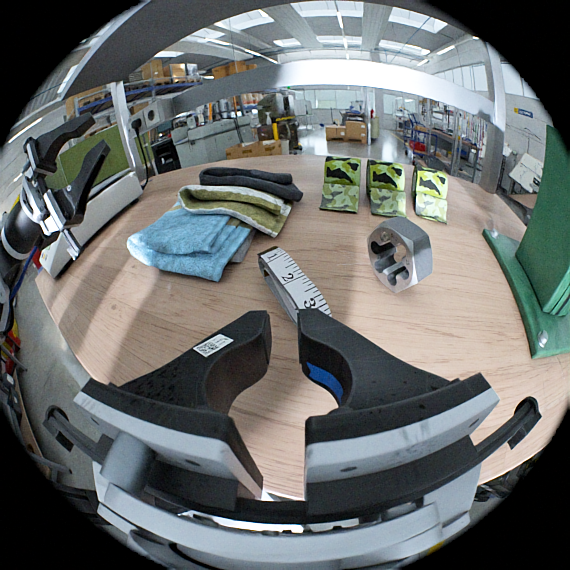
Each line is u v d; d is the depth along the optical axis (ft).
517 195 0.448
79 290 0.701
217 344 0.229
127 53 0.563
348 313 0.497
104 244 0.995
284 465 0.272
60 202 0.308
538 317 0.287
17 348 3.039
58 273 0.814
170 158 12.161
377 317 0.477
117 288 0.665
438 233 0.692
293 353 0.442
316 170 1.282
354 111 17.038
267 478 0.254
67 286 0.750
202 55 19.271
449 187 1.068
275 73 1.074
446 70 11.135
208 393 0.168
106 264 0.813
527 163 4.906
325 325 0.262
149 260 0.653
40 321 4.432
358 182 0.850
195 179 1.527
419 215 0.768
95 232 1.098
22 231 0.218
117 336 0.502
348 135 16.071
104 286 0.688
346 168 0.839
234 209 0.686
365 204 0.881
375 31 9.111
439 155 11.374
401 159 11.957
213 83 1.194
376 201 0.832
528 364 0.243
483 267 0.533
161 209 1.164
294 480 0.248
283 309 0.528
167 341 0.486
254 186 0.805
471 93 0.590
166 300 0.591
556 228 0.198
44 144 0.187
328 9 7.874
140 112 1.307
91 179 0.393
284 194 0.839
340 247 0.677
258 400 0.373
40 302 5.419
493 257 0.560
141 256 0.660
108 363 0.432
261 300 0.556
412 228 0.433
